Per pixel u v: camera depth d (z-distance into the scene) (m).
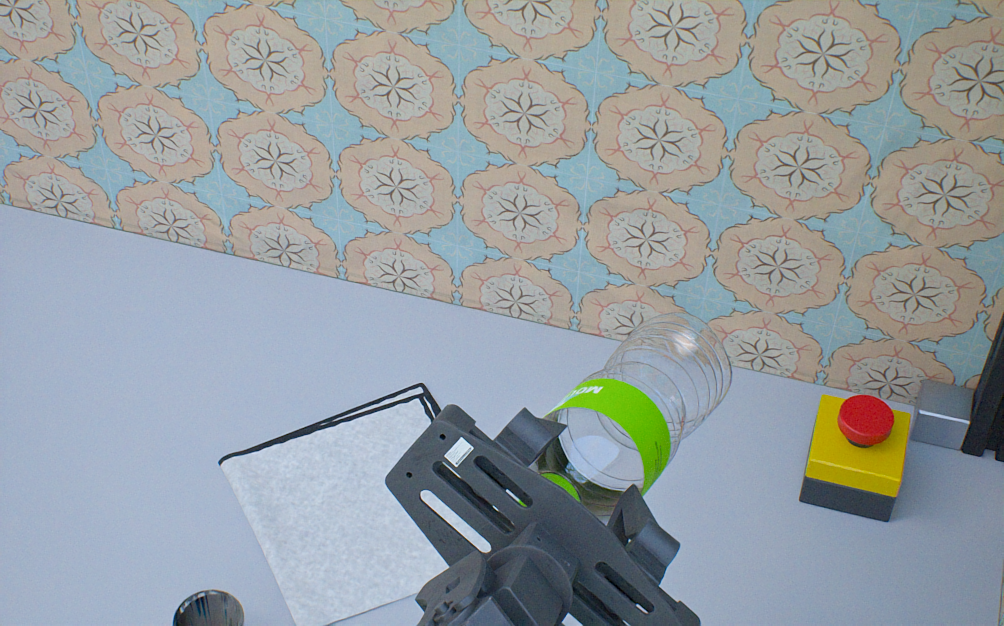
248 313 1.470
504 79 1.286
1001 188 1.235
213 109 1.394
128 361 1.432
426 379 1.424
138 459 1.365
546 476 0.848
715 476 1.363
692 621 0.770
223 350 1.442
